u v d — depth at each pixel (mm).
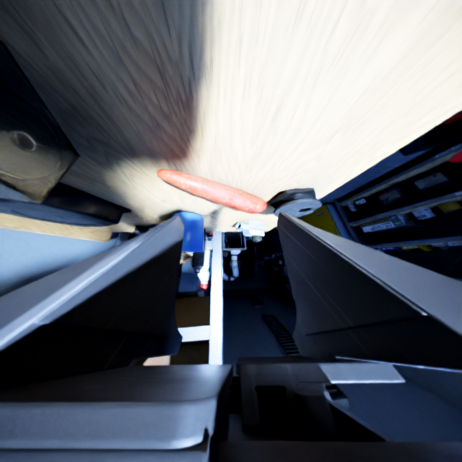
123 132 92
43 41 54
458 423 860
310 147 109
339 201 1625
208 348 584
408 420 883
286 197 177
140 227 325
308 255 52
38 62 59
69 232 286
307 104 78
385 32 54
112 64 60
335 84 69
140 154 111
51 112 79
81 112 79
